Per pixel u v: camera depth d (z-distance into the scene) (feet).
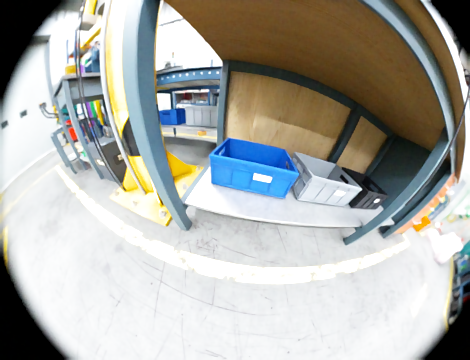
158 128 0.655
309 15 0.275
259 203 1.542
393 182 1.693
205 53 6.227
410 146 1.129
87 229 0.785
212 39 0.827
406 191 0.650
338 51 0.542
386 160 1.975
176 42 5.392
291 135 2.589
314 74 1.325
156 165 0.729
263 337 0.511
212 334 0.499
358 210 1.679
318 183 1.448
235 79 1.916
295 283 1.071
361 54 0.394
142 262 0.922
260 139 2.772
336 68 0.861
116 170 1.660
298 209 1.544
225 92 1.931
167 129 6.198
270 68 1.564
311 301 0.838
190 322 0.559
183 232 1.477
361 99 1.297
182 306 0.684
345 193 1.496
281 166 2.116
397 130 1.292
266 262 1.322
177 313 0.600
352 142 2.340
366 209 1.736
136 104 0.422
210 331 0.524
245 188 1.669
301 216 1.435
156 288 0.745
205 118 3.101
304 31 0.476
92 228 0.857
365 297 0.651
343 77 0.980
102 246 0.775
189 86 3.411
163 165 0.816
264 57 1.243
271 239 1.643
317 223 1.351
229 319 0.673
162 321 0.464
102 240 0.837
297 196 1.710
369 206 1.669
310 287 1.004
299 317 0.683
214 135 5.921
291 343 0.416
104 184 1.659
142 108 0.459
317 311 0.708
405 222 1.068
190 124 3.231
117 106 0.795
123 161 1.834
